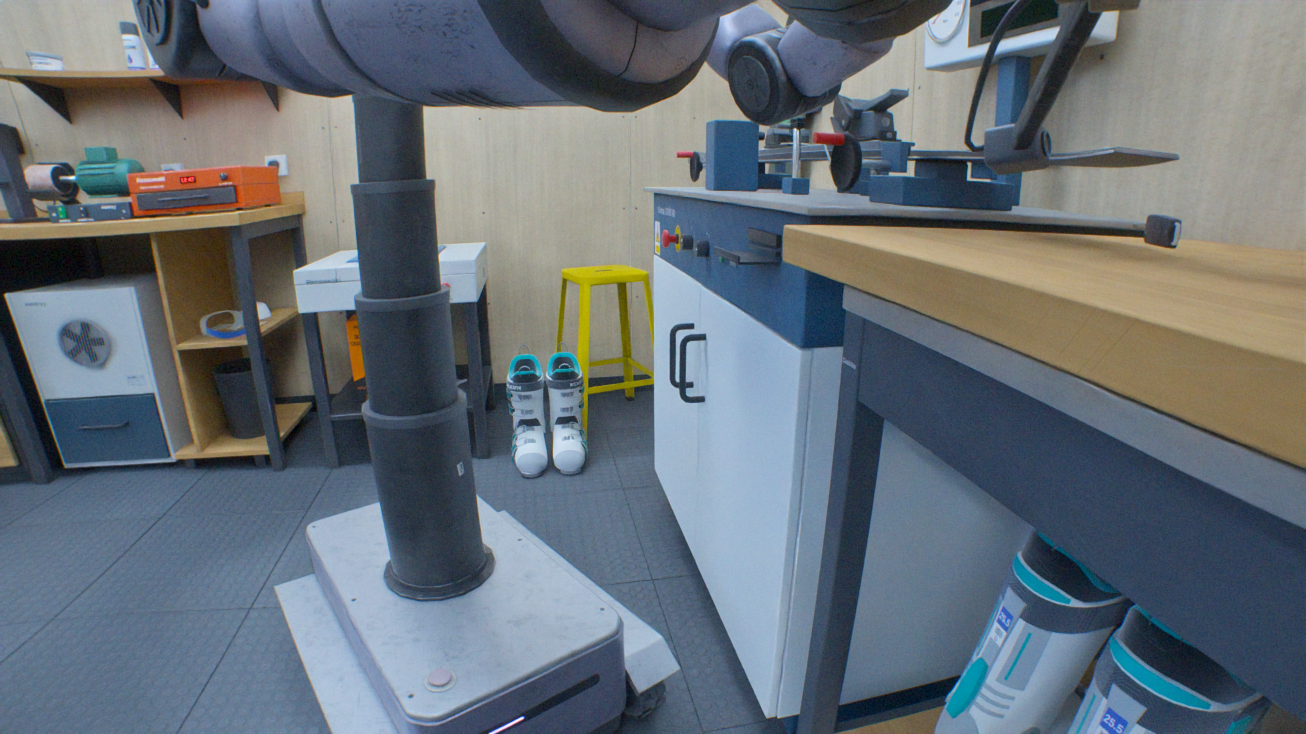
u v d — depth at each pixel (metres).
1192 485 0.287
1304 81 0.675
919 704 0.900
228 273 2.287
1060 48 0.182
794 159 1.135
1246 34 0.729
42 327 1.810
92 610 1.306
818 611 0.784
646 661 1.070
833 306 0.792
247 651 1.226
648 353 2.878
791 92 0.737
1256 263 0.512
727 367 1.120
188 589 1.411
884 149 0.841
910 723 0.839
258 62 0.324
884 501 0.905
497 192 2.530
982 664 0.686
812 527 0.891
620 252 2.712
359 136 0.845
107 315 1.847
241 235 1.818
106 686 1.095
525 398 2.095
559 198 2.590
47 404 1.874
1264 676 0.253
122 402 1.930
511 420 2.575
